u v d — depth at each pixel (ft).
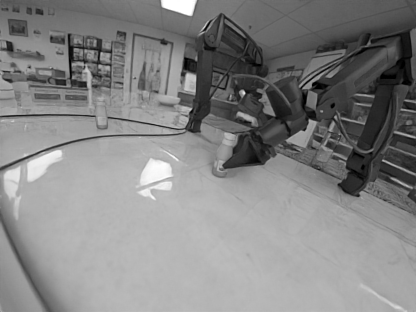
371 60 0.747
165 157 1.181
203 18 7.853
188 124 2.059
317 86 0.942
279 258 0.555
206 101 1.955
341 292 0.446
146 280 0.395
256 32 8.070
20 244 0.366
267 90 0.886
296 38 7.372
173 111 3.566
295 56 9.376
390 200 1.398
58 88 2.143
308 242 0.659
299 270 0.515
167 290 0.385
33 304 0.220
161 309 0.339
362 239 0.736
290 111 0.839
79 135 1.195
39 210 0.489
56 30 8.811
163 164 1.069
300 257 0.573
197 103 1.917
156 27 10.367
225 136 0.968
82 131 1.290
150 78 12.049
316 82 0.930
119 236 0.500
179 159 1.204
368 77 0.794
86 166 0.825
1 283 0.225
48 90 2.042
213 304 0.375
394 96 0.842
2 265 0.252
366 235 0.775
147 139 1.461
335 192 1.287
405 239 0.788
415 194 1.625
